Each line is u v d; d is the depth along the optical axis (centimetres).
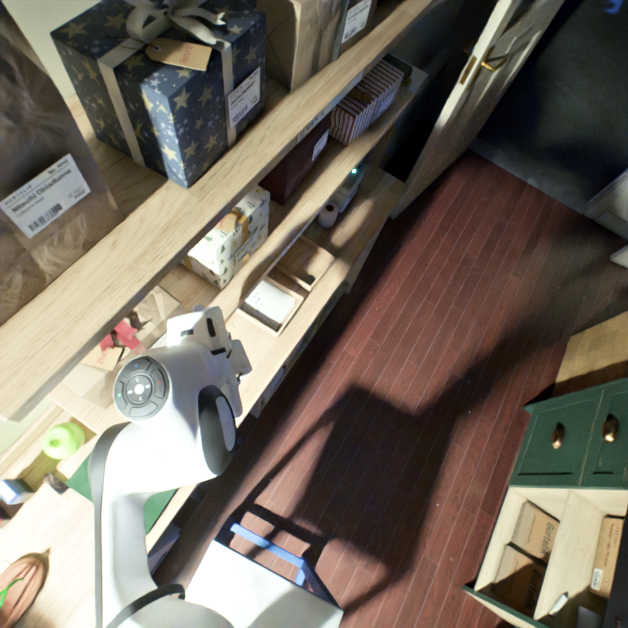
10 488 79.6
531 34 194.7
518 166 288.9
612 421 144.4
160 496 87.9
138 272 43.0
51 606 78.7
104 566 41.5
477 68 159.9
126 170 48.3
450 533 179.5
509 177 283.2
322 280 119.8
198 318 58.4
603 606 132.9
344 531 172.7
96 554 42.5
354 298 221.5
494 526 182.9
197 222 46.9
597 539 141.6
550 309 240.8
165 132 41.3
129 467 46.0
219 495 170.5
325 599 101.8
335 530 172.3
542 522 174.3
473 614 167.8
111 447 47.4
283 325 108.5
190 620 36.8
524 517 173.9
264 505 171.8
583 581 135.1
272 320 110.8
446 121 180.4
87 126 50.0
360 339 211.8
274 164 54.7
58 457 84.9
